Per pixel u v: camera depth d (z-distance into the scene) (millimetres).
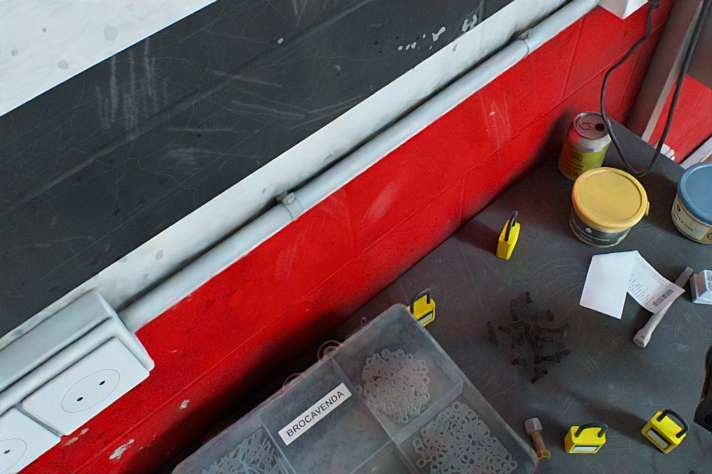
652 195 1095
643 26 1065
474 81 751
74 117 452
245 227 648
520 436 884
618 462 863
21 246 490
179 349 726
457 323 976
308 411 793
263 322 818
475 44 748
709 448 869
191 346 739
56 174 472
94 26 421
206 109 530
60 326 549
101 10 417
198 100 518
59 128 450
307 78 588
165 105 499
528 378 928
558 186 1109
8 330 533
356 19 584
